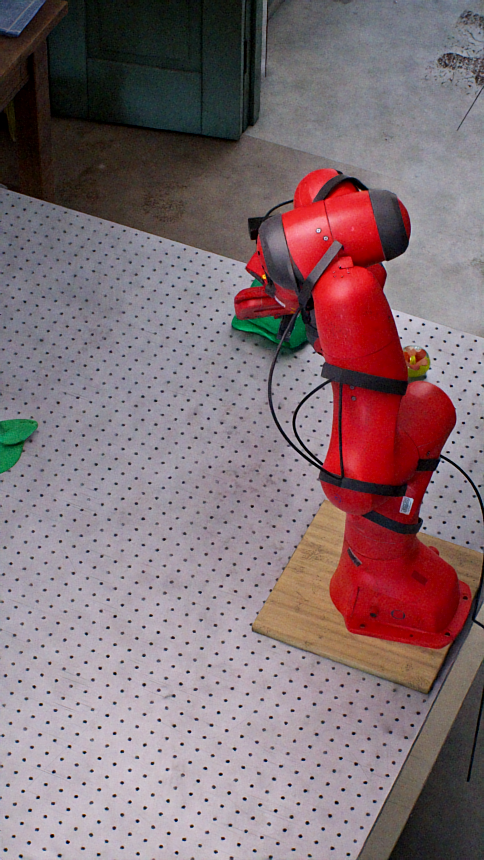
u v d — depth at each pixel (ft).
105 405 11.750
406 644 10.544
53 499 11.252
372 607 10.525
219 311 12.305
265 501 11.268
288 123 17.523
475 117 17.635
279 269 9.560
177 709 10.296
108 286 12.441
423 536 11.050
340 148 17.301
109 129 17.426
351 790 9.978
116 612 10.717
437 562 10.558
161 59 16.885
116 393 11.818
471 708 13.338
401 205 9.572
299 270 9.537
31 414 11.691
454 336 12.193
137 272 12.532
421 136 17.436
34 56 14.596
